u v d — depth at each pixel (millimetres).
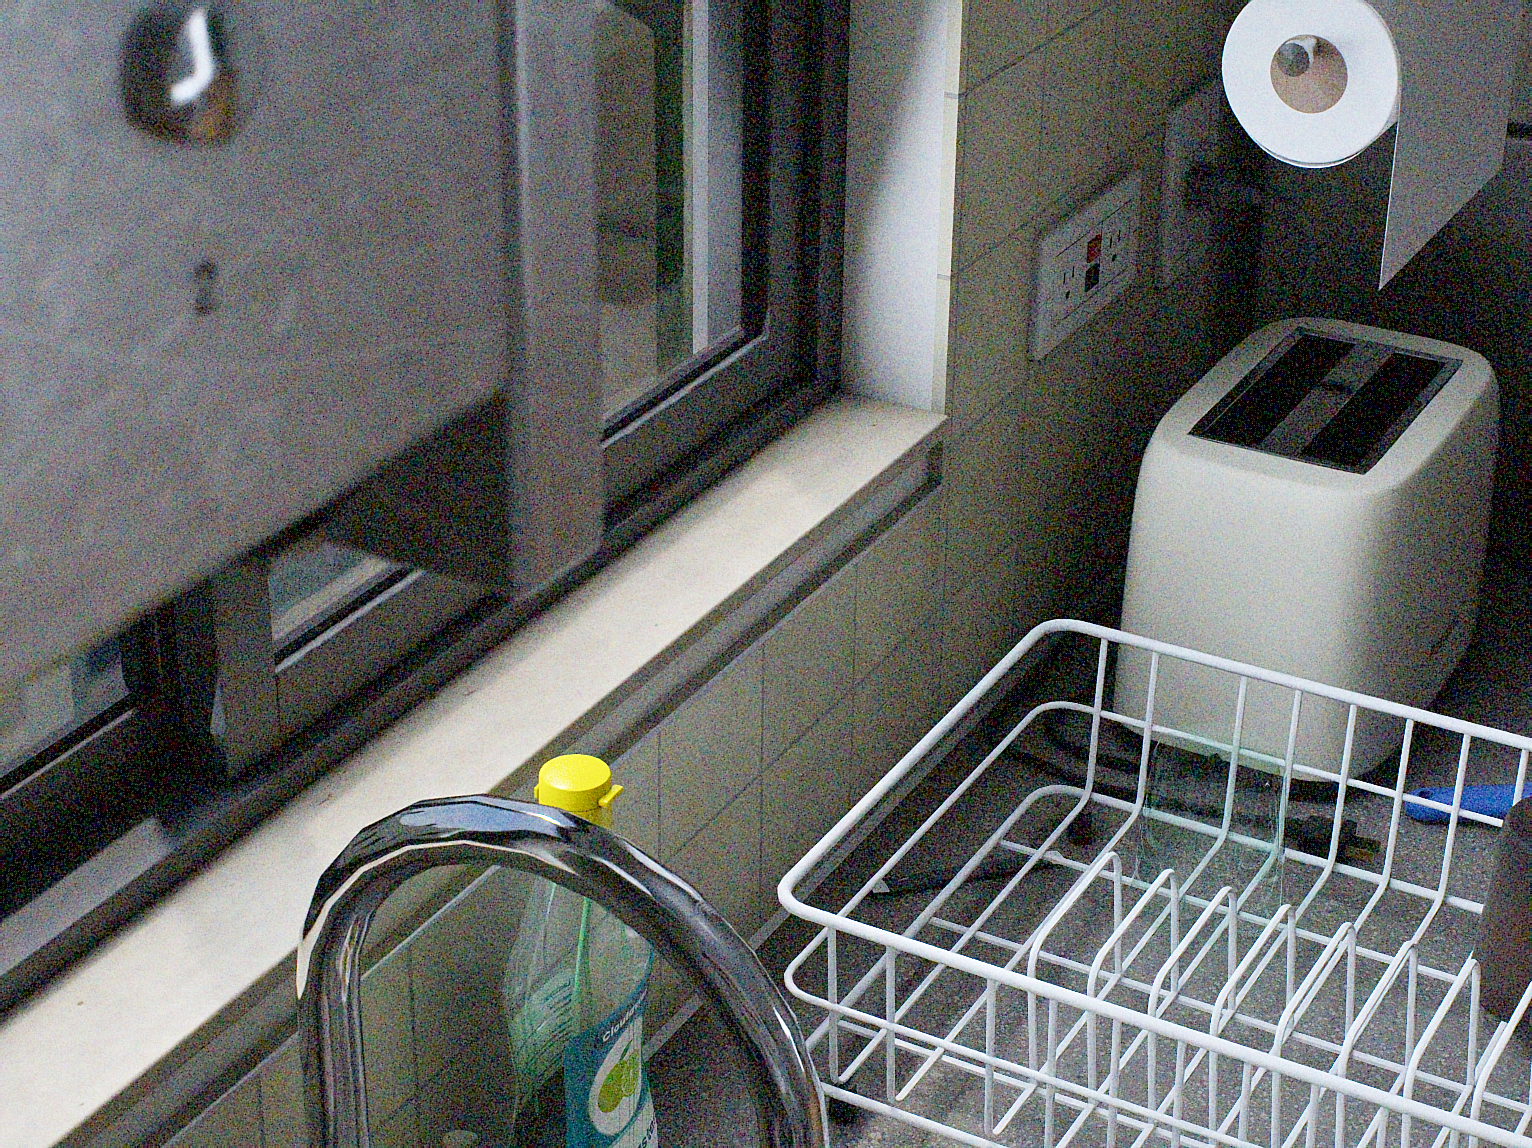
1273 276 1894
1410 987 1347
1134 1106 1253
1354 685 1583
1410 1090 1246
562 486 357
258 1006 1107
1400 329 1865
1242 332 2010
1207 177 1781
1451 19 1520
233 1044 1098
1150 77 1708
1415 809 1597
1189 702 1623
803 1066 915
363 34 299
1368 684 1587
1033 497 1699
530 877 1260
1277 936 1501
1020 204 1576
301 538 363
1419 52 1477
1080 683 1737
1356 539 1545
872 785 1583
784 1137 918
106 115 266
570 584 1360
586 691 1277
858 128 1505
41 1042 1044
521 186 333
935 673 1627
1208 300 1902
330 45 294
